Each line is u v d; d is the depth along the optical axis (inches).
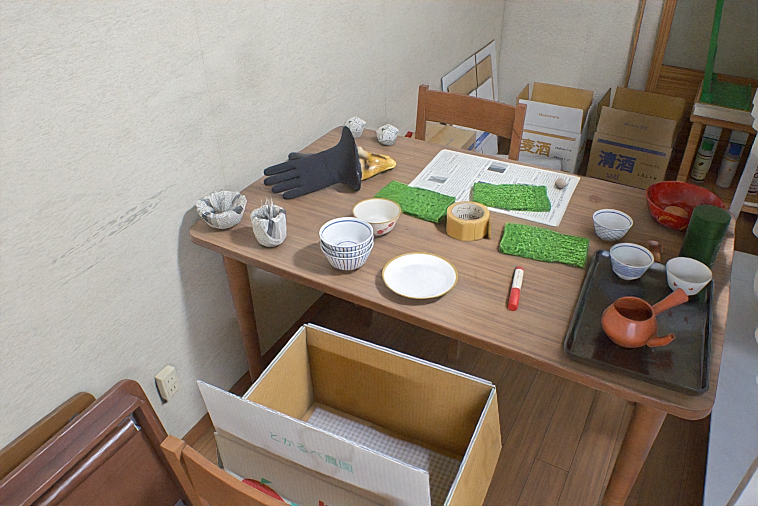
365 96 85.18
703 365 41.85
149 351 60.50
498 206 60.45
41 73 42.20
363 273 52.27
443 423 47.59
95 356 54.25
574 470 67.43
